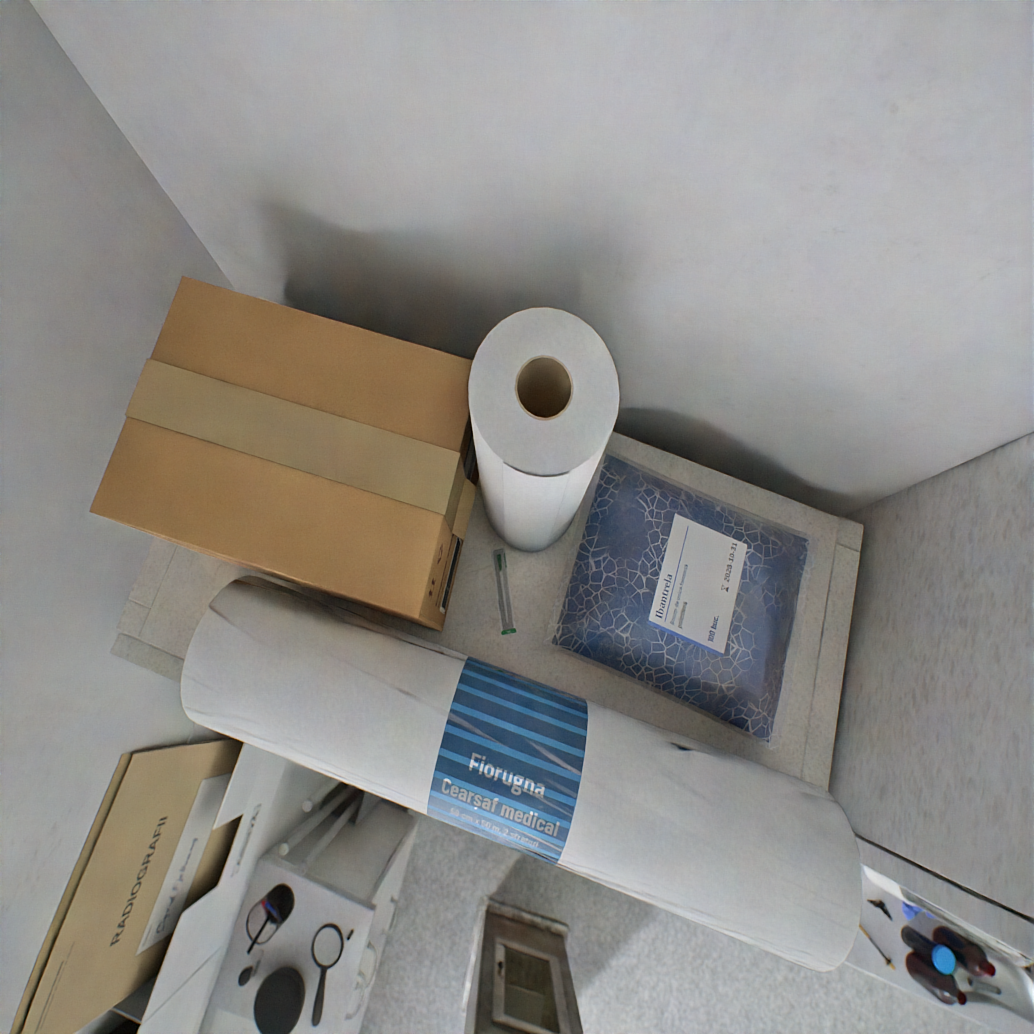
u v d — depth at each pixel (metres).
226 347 0.443
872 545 0.564
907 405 0.436
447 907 2.111
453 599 0.551
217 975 1.275
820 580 0.558
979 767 0.381
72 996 0.744
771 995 2.061
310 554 0.407
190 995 0.993
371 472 0.420
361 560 0.406
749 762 0.449
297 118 0.405
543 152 0.352
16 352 0.462
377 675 0.419
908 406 0.436
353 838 1.662
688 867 0.390
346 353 0.443
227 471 0.420
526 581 0.555
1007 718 0.370
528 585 0.554
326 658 0.420
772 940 0.396
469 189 0.403
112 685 0.676
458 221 0.438
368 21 0.319
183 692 0.419
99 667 0.647
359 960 1.285
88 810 0.696
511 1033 1.430
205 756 0.899
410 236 0.477
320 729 0.409
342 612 0.468
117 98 0.464
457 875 2.135
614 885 0.413
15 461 0.485
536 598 0.552
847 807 0.498
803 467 0.575
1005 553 0.406
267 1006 1.220
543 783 0.398
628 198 0.359
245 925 1.298
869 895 1.326
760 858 0.389
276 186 0.486
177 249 0.597
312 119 0.401
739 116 0.289
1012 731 0.364
